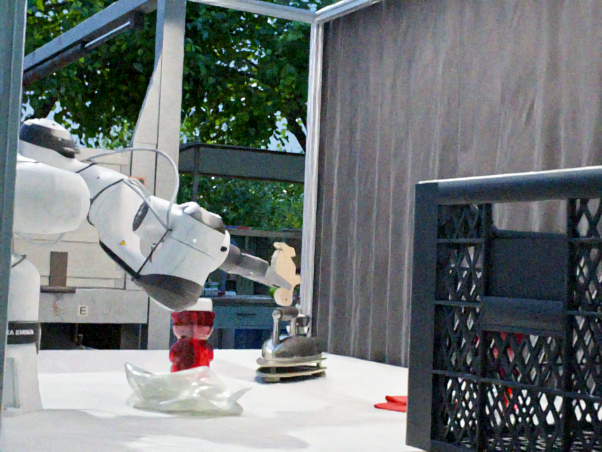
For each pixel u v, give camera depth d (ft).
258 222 58.307
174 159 9.754
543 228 6.972
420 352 3.544
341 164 9.430
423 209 3.584
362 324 8.977
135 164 9.538
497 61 7.590
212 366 7.728
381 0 8.942
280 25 40.802
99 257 9.325
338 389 6.581
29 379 5.043
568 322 2.959
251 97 43.940
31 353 5.089
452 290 3.456
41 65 13.572
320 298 9.595
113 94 44.156
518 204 7.262
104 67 42.638
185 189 56.904
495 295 3.260
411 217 8.393
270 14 9.622
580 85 6.808
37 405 5.081
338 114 9.570
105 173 6.092
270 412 5.398
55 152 6.104
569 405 2.951
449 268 3.548
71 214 5.175
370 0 8.958
